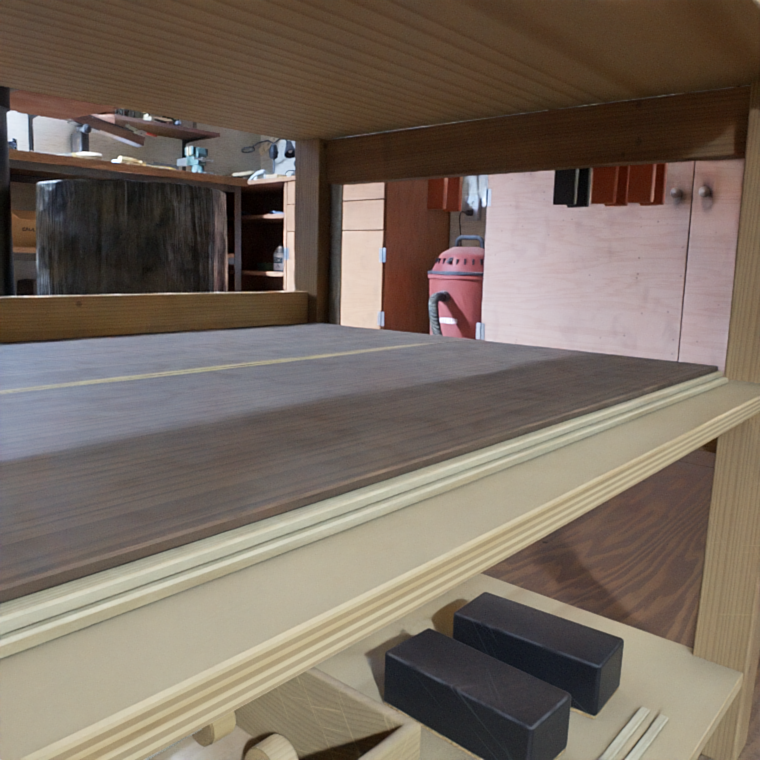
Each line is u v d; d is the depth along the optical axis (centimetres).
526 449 29.1
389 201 299.7
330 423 29.3
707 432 37.2
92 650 13.9
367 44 44.2
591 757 44.1
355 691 38.3
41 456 23.3
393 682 48.1
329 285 81.7
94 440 25.5
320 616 15.7
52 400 32.4
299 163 80.8
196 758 42.3
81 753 11.5
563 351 57.3
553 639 50.5
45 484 20.4
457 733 44.5
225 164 403.2
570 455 29.8
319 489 20.8
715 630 55.0
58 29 42.2
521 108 60.9
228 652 14.1
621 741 45.4
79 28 42.0
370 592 16.9
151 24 41.1
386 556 19.0
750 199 50.2
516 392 37.8
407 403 34.0
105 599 15.3
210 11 38.8
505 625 52.4
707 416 38.6
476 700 43.3
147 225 153.9
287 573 17.8
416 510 22.6
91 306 62.3
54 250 156.1
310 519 19.8
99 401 32.5
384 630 59.4
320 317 81.9
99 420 28.7
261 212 421.7
